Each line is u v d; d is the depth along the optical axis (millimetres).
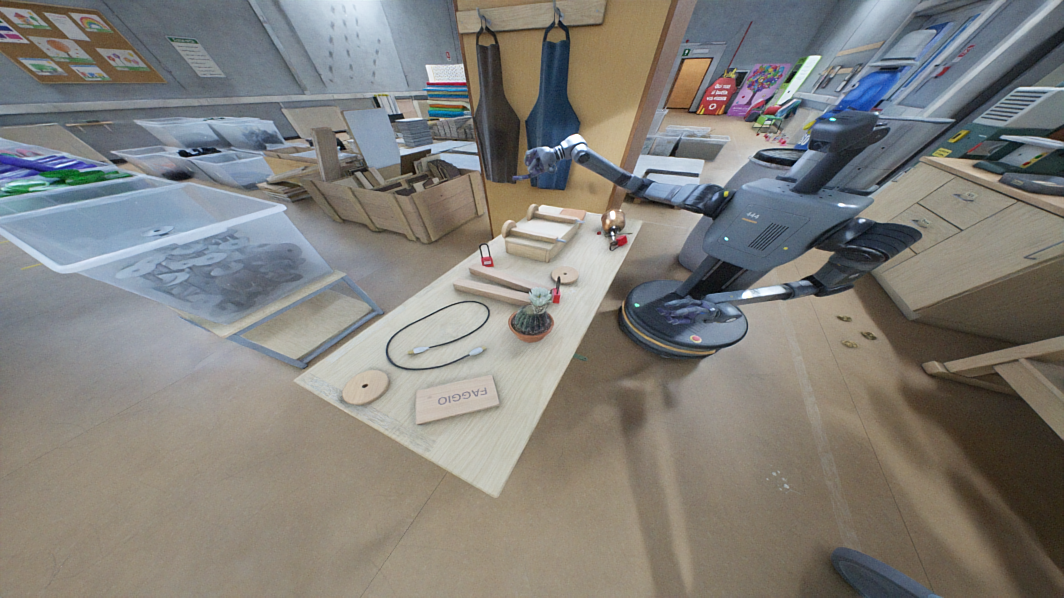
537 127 1231
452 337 600
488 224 2595
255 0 5051
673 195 974
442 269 1974
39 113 3839
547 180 1390
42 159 1527
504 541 806
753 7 8899
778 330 1487
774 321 1543
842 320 1542
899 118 602
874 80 3360
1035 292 1206
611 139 1188
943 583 737
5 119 3667
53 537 814
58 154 1611
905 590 604
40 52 3669
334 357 557
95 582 741
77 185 1169
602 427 1071
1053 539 808
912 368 1289
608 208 1478
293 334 1382
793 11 8654
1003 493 898
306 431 1060
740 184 1420
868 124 528
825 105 5443
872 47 4672
